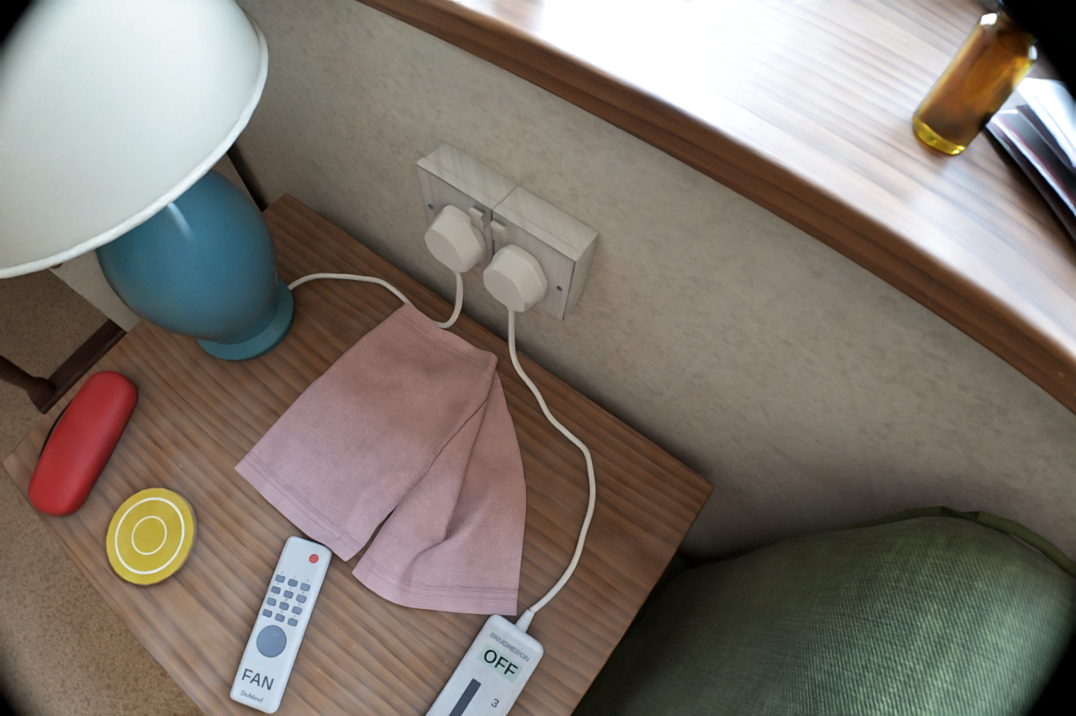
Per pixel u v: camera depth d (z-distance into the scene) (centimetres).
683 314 38.4
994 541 25.9
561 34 25.1
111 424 50.1
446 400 54.4
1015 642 22.3
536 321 54.5
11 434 109.9
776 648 33.3
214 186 41.7
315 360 56.7
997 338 20.8
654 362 46.1
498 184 38.7
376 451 52.2
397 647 45.8
